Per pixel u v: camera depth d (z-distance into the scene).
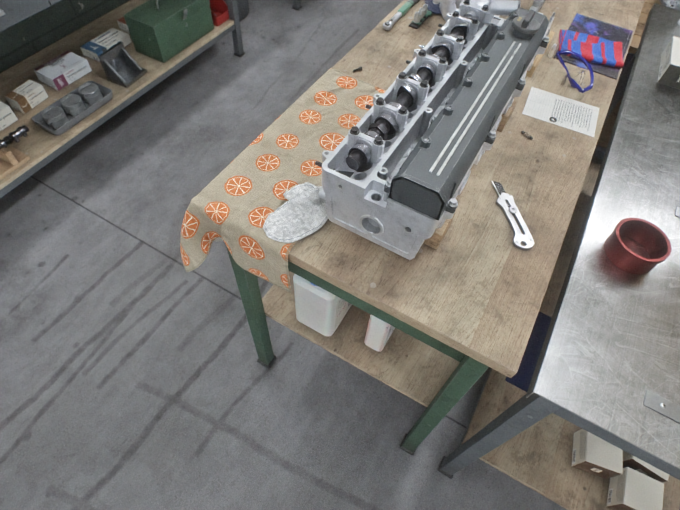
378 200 0.735
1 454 1.392
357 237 0.851
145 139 2.239
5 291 1.719
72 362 1.574
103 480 1.368
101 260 1.822
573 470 1.266
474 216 0.896
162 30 2.142
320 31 2.890
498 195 0.932
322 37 2.850
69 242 1.864
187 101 2.423
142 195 2.029
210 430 1.470
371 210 0.729
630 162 1.057
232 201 0.885
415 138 0.856
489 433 1.020
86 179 2.068
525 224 0.880
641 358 0.770
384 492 1.391
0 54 2.153
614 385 0.740
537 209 0.915
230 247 0.915
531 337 1.500
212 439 1.454
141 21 2.110
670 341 0.791
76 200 1.994
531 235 0.865
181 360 1.601
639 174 1.035
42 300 1.705
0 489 1.337
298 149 0.979
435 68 0.880
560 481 1.248
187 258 0.972
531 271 0.827
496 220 0.893
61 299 1.712
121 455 1.411
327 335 1.279
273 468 1.415
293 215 0.860
